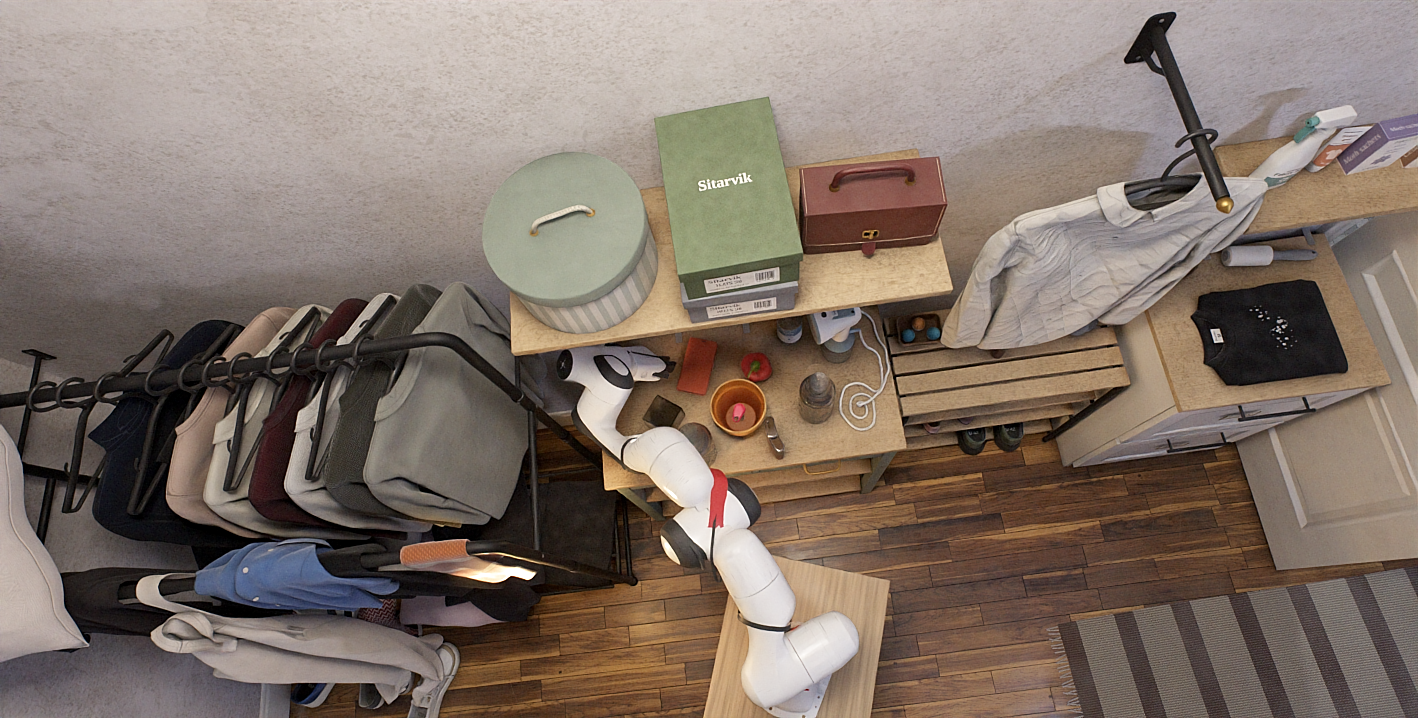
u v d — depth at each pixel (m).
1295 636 2.454
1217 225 1.404
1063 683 2.474
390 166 1.312
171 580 1.434
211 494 1.459
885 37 1.157
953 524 2.673
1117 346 2.118
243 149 1.223
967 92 1.307
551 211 1.278
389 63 1.087
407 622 2.435
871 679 1.820
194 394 1.438
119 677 2.033
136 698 2.076
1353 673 2.406
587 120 1.261
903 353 2.177
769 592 1.467
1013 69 1.263
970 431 2.660
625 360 1.822
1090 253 1.540
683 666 2.600
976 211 1.718
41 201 1.288
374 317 1.511
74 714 1.894
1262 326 1.905
